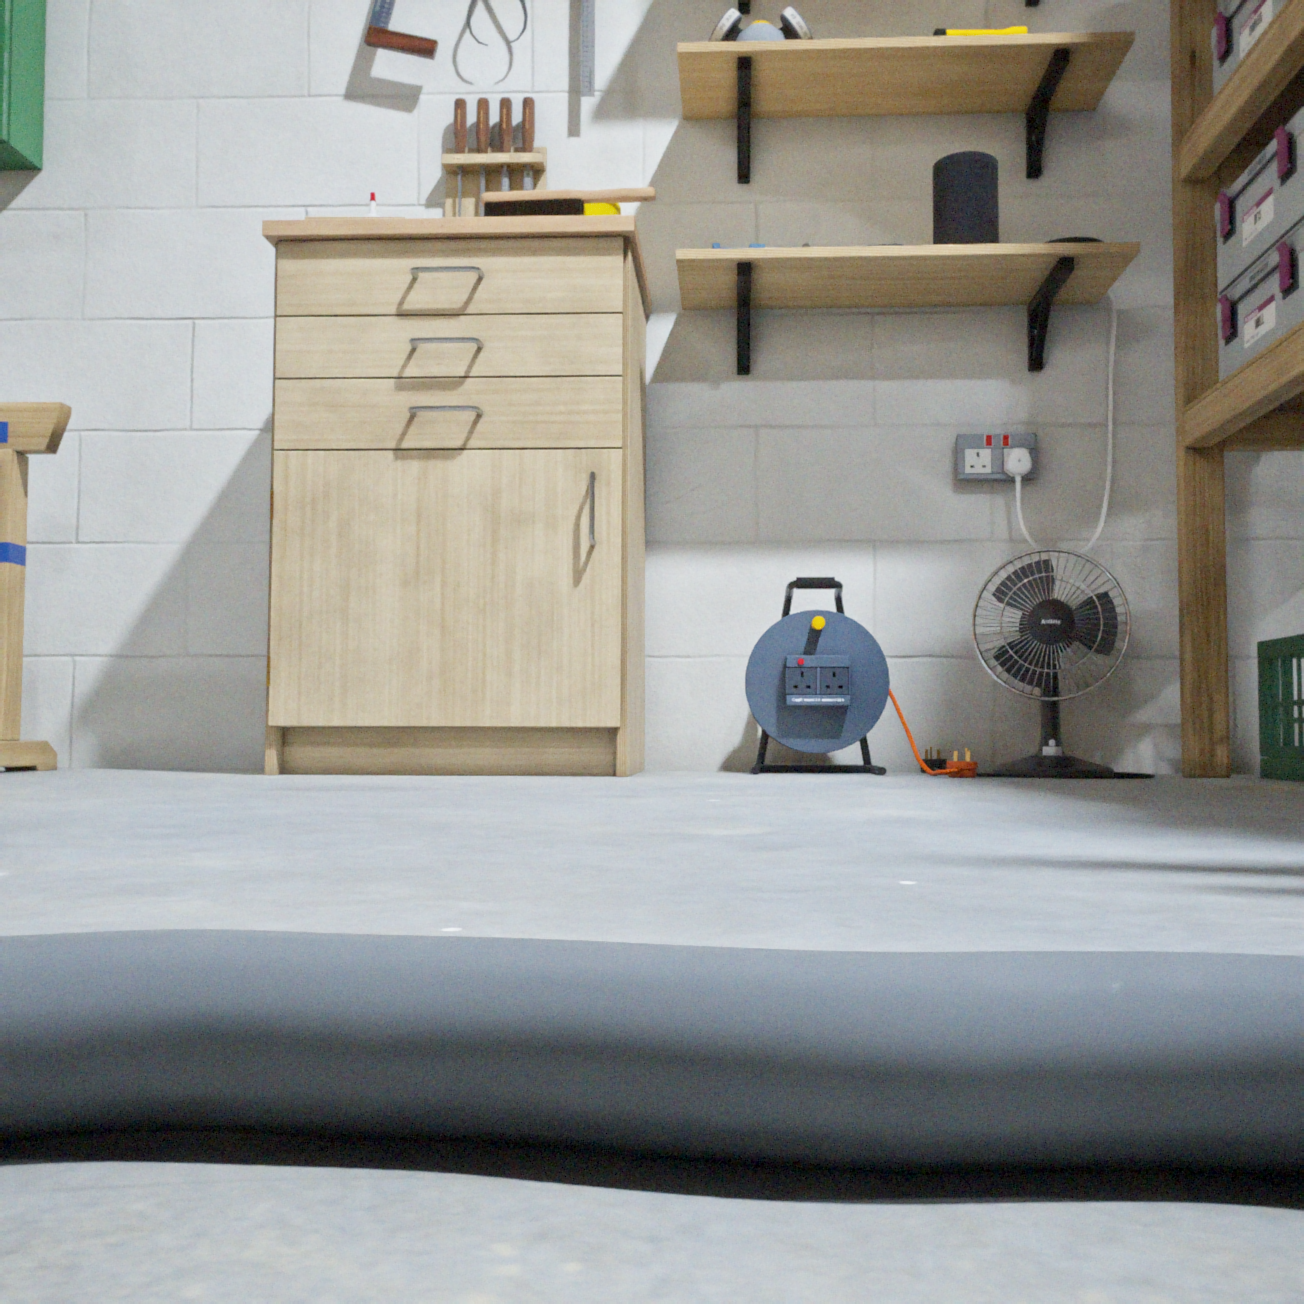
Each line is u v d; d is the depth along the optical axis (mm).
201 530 2829
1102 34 2509
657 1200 214
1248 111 2231
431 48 2795
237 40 2888
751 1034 220
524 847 876
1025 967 228
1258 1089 217
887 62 2584
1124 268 2549
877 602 2747
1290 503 2717
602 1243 196
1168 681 2708
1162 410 2741
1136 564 2725
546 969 235
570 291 2358
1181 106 2518
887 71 2618
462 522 2344
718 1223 204
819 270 2562
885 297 2719
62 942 245
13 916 543
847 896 617
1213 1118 217
